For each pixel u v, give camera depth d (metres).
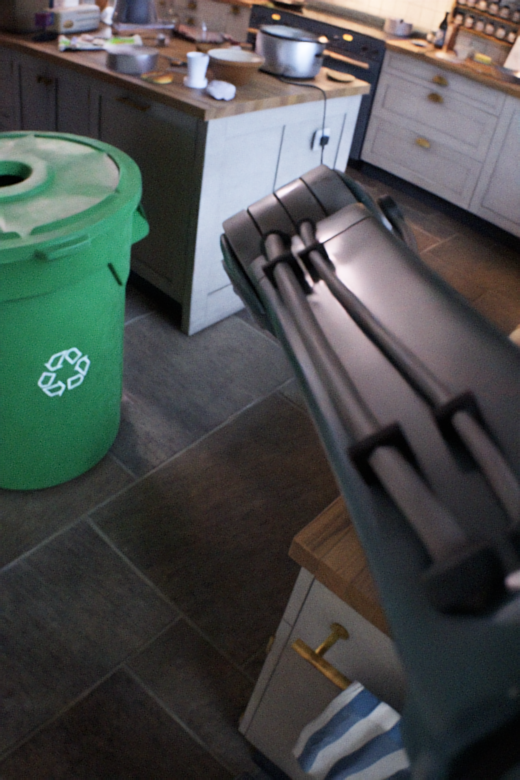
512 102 2.884
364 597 0.640
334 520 0.705
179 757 1.258
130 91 1.874
